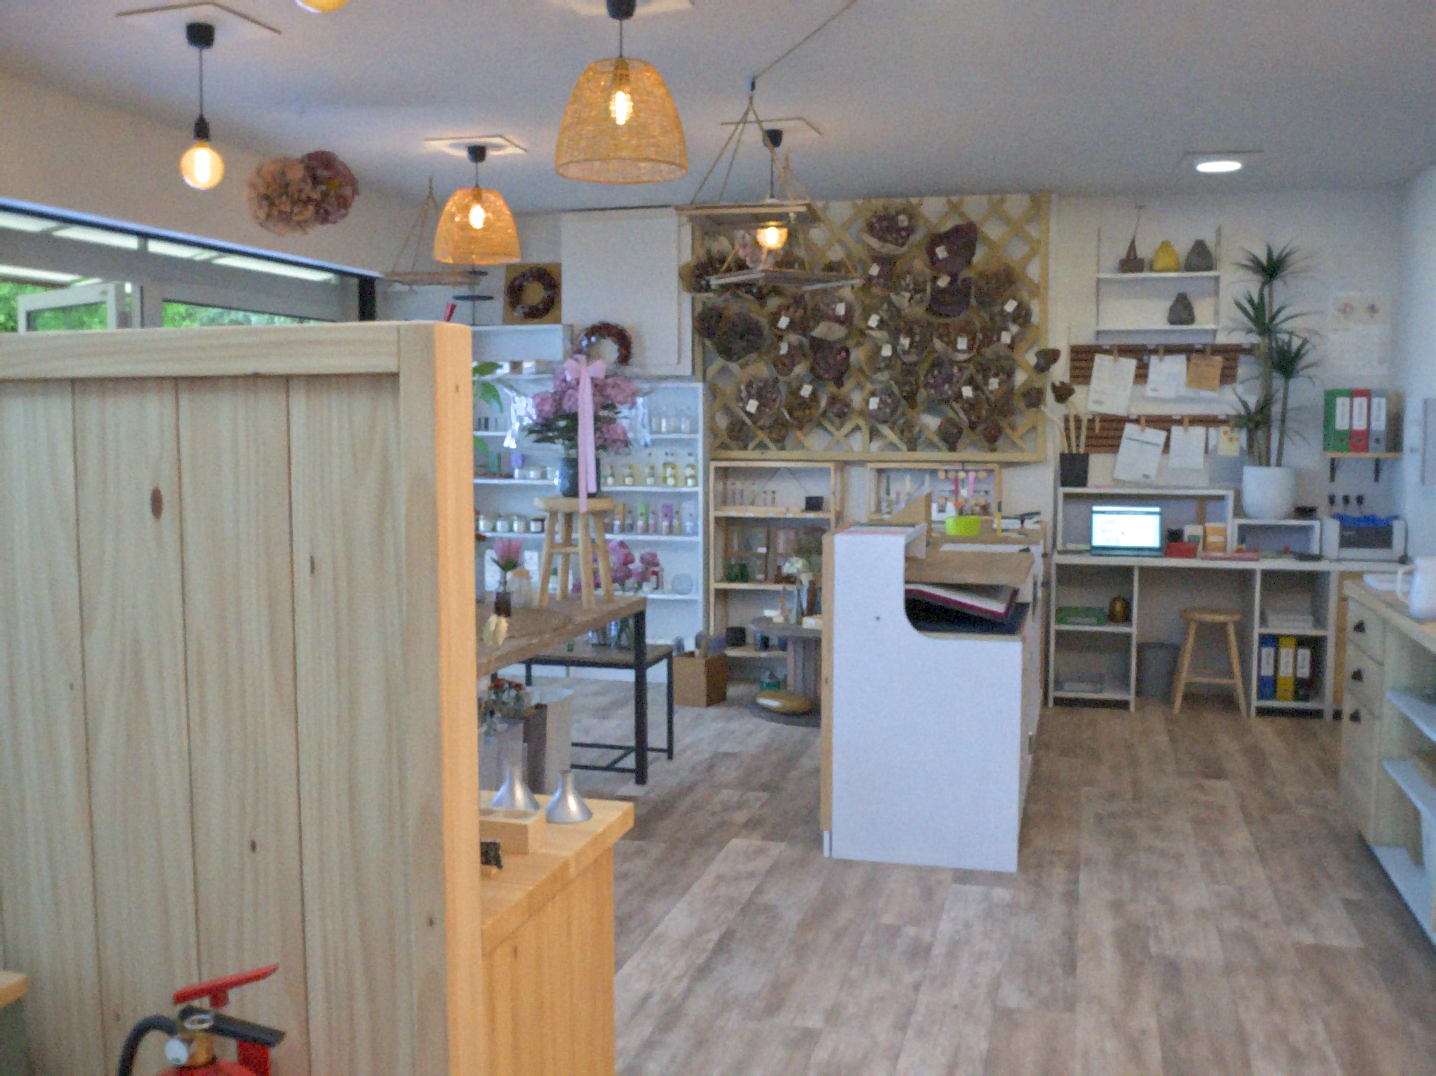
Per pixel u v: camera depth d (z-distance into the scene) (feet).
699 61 14.676
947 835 14.489
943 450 23.524
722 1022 10.745
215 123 17.572
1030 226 23.275
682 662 22.705
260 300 23.689
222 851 4.675
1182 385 23.306
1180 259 23.229
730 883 14.015
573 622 15.349
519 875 5.242
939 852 14.526
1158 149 19.310
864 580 14.501
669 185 22.541
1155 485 23.243
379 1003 4.559
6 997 4.705
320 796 4.552
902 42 13.901
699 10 12.820
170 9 12.530
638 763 17.775
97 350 4.597
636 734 17.749
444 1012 4.451
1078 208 23.603
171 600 4.645
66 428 4.704
